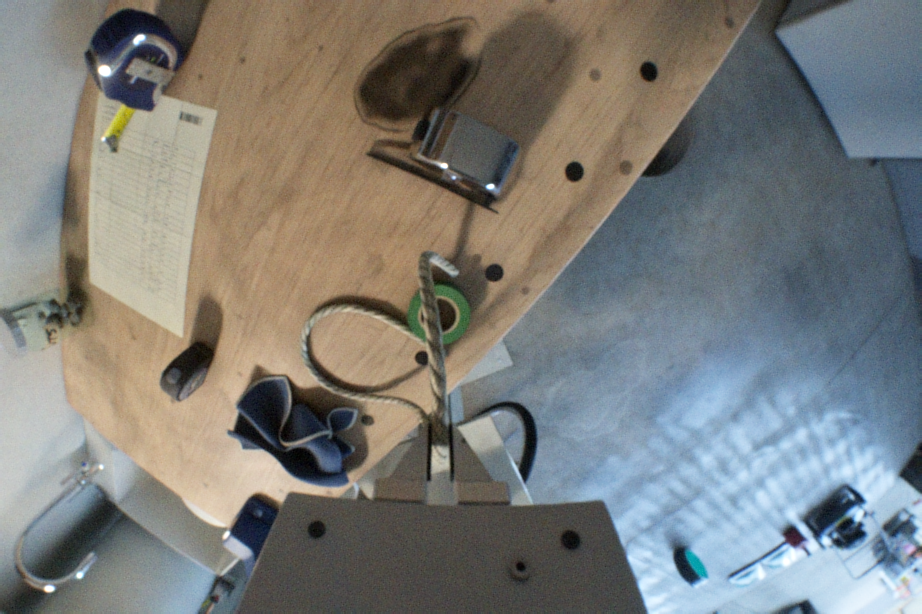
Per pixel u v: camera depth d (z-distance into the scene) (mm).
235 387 393
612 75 191
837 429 1034
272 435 371
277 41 224
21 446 444
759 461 1233
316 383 363
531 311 1173
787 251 830
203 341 372
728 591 1862
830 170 649
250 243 307
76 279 381
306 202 281
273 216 292
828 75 452
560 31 186
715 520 1471
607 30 177
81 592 625
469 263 278
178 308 358
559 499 1560
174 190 297
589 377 1236
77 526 811
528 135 226
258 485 479
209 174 284
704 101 733
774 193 770
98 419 526
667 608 2056
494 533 83
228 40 227
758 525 1441
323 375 357
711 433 1226
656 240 967
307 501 102
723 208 855
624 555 67
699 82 173
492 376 1316
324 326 331
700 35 156
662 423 1257
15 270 309
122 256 345
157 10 218
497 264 273
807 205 737
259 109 252
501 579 70
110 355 429
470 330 303
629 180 221
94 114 273
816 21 365
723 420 1185
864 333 811
